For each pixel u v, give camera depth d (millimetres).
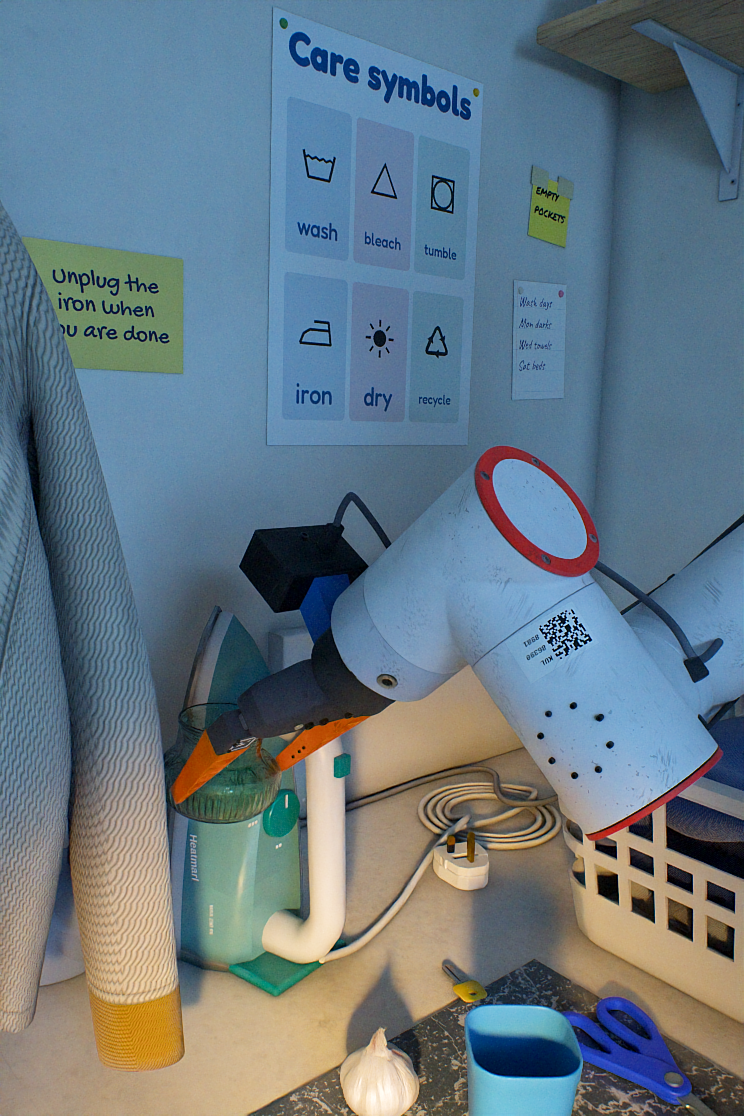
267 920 766
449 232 1070
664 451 1234
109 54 787
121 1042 579
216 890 745
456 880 895
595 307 1267
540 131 1149
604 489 1311
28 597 527
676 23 984
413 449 1080
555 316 1213
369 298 1006
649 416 1247
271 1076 636
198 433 893
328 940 729
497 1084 499
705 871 694
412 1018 702
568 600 445
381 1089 580
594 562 462
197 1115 599
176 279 855
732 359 1151
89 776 561
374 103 975
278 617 985
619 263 1264
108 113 794
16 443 559
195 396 885
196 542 907
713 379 1173
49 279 779
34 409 590
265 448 945
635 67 1113
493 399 1158
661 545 1248
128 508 855
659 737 426
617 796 425
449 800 1094
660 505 1244
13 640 514
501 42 1086
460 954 788
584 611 445
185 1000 715
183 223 853
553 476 490
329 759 708
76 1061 644
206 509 910
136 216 823
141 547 869
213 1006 709
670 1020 708
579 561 455
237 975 745
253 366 923
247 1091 621
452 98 1045
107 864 564
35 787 515
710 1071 649
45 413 584
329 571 575
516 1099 500
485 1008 557
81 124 780
